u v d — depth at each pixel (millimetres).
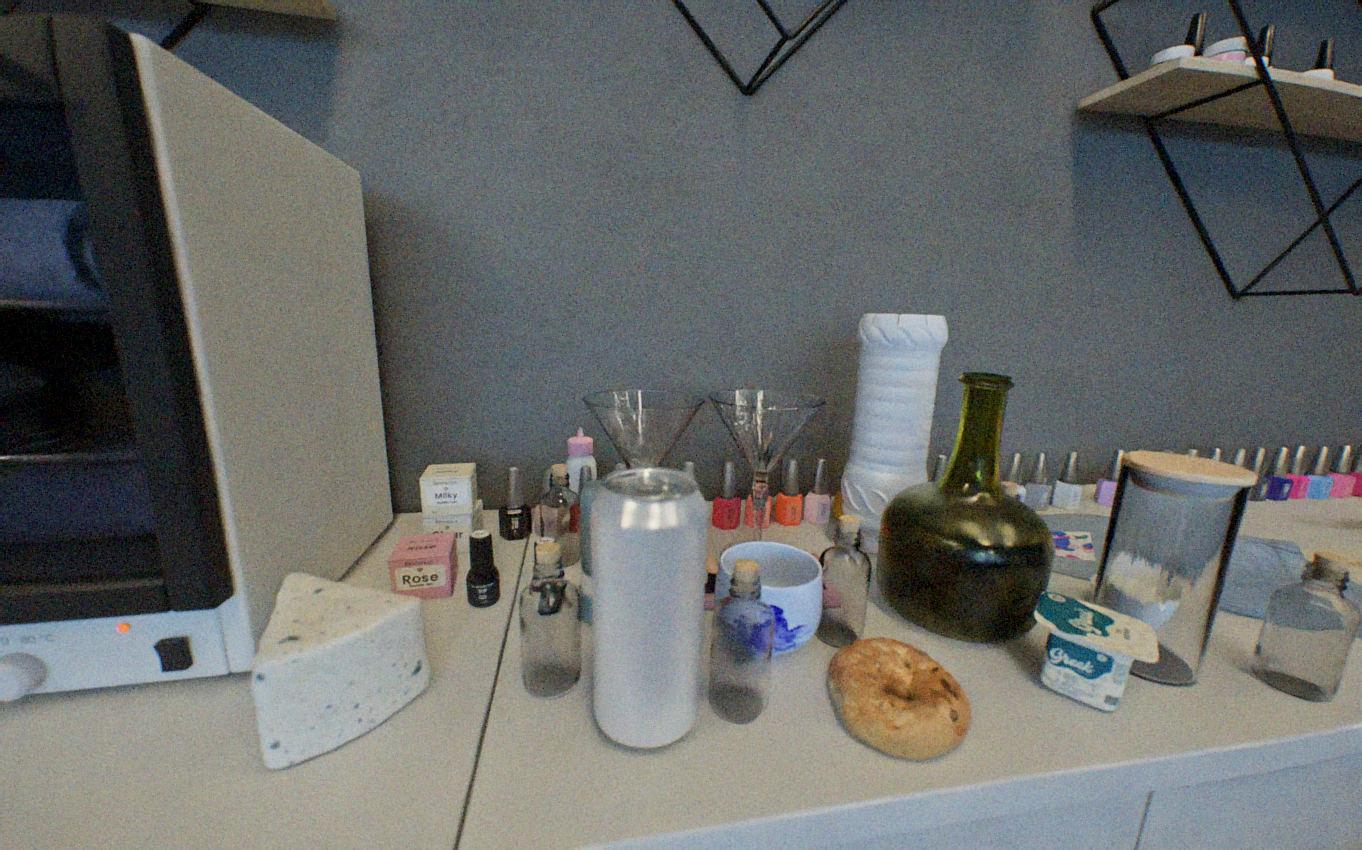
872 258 681
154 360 273
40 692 318
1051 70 670
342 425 464
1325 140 770
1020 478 679
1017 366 758
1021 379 764
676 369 666
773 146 628
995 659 383
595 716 306
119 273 262
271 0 487
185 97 286
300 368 395
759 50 601
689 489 289
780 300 671
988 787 280
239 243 327
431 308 598
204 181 298
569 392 648
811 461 729
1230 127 736
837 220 662
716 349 670
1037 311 744
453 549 466
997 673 368
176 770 277
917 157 663
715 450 700
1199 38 632
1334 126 716
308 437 406
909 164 663
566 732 307
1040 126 684
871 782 278
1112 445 822
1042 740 310
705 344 666
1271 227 786
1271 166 762
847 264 677
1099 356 781
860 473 523
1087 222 728
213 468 307
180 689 334
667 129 602
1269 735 320
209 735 299
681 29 582
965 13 635
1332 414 892
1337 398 886
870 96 636
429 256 585
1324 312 840
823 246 666
